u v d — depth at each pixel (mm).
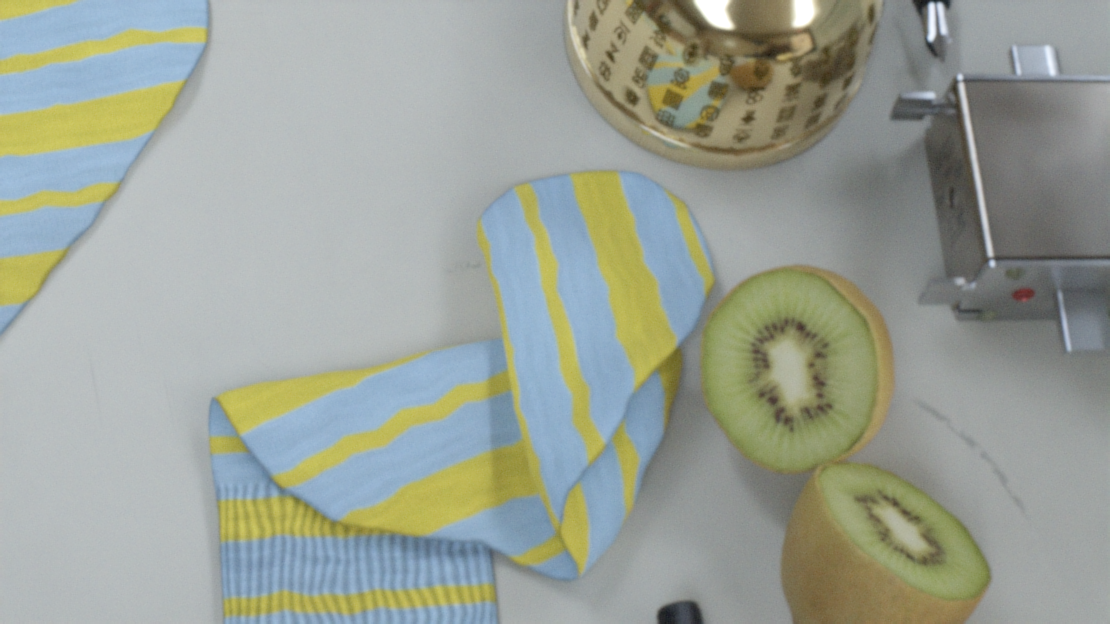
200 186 614
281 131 622
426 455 569
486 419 576
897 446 583
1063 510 576
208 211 611
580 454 561
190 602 562
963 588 530
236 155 618
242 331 595
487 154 620
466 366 580
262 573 562
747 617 562
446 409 574
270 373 590
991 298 589
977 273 582
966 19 642
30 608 560
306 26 637
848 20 589
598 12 607
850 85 608
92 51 626
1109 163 589
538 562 564
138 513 572
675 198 613
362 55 633
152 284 601
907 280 605
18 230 604
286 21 638
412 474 568
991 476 580
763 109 596
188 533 570
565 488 556
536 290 587
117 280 601
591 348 580
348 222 610
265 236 608
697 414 587
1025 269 576
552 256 594
